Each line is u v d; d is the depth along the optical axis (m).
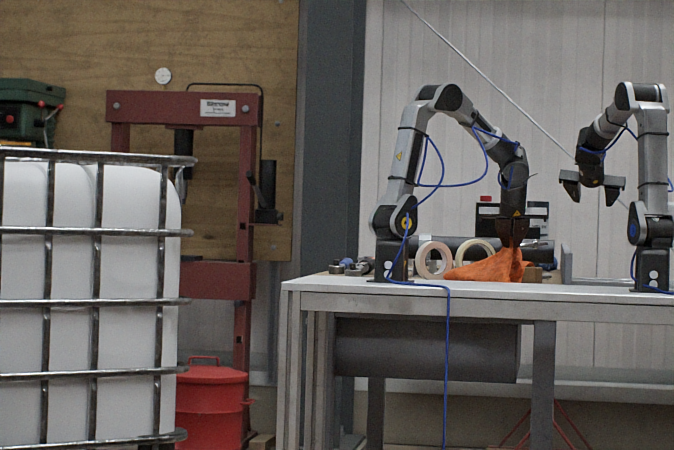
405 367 3.640
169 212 4.883
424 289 3.091
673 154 7.096
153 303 4.810
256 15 7.083
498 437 7.014
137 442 4.790
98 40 7.181
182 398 5.901
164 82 6.777
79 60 7.194
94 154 4.674
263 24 7.079
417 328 3.636
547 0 7.167
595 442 6.957
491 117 7.204
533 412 3.552
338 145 6.632
